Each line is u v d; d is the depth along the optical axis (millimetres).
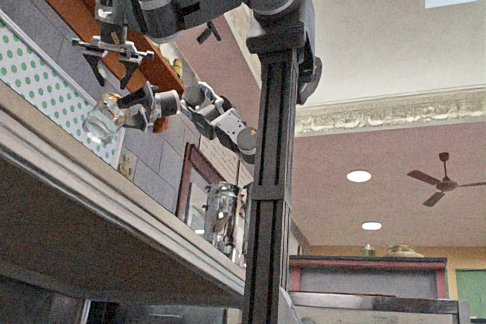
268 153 817
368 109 5072
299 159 5702
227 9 795
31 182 782
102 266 1397
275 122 840
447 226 7332
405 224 7452
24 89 1652
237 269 1324
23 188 814
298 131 5240
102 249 1189
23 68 1652
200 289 1605
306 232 8416
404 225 7500
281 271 732
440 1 3779
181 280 1484
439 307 1663
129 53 964
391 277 2334
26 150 594
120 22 851
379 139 5056
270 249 745
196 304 1689
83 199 732
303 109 5323
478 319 2437
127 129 3161
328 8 3927
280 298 706
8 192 844
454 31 4020
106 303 2151
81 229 1028
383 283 2335
